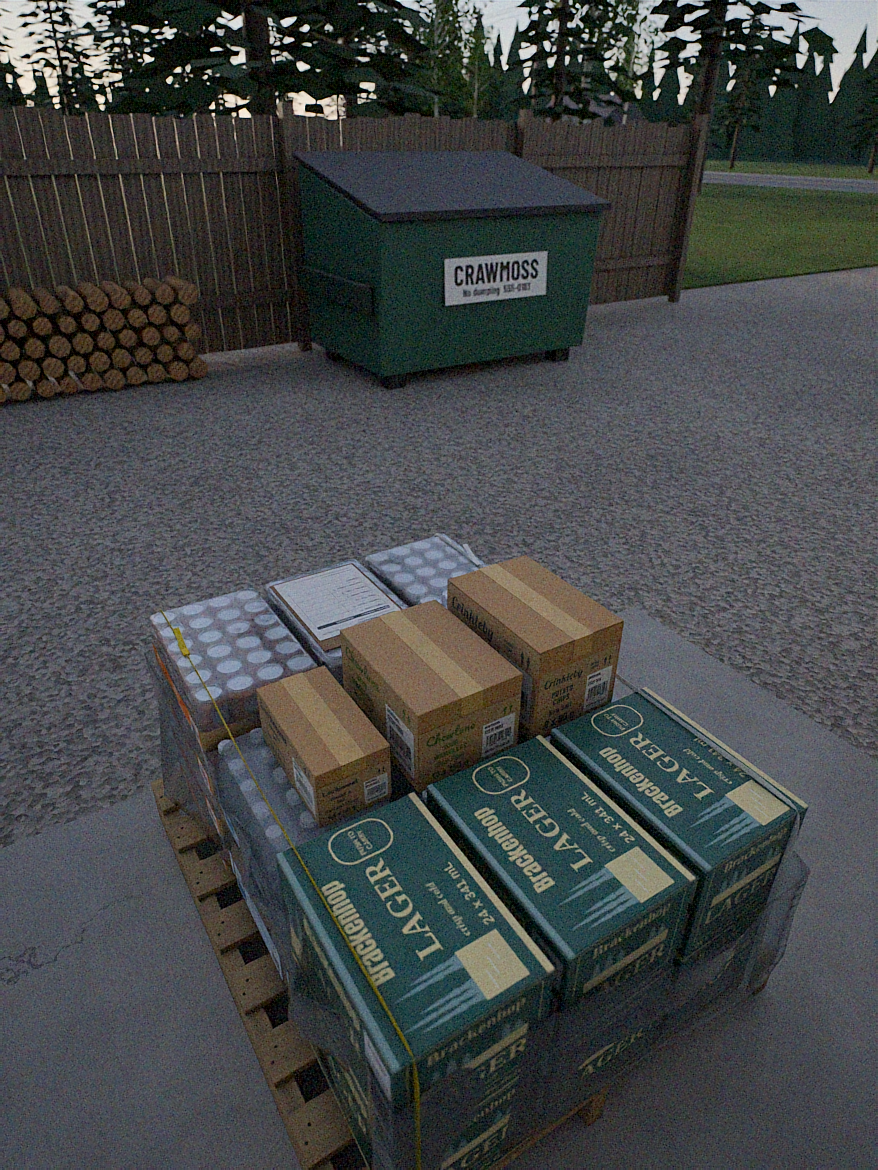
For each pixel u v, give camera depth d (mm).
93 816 2071
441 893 1165
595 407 5230
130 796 2134
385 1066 968
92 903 1838
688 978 1386
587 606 1572
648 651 2757
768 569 3289
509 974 1053
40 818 2063
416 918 1127
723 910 1326
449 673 1432
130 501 3834
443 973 1054
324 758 1321
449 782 1364
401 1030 986
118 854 1963
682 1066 1528
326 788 1311
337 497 3899
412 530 3582
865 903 1857
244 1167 1372
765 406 5284
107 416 4972
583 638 1478
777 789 1357
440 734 1383
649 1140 1414
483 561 3328
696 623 2919
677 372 6025
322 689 1484
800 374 6007
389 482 4073
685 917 1286
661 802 1328
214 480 4075
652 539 3524
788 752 2311
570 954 1080
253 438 4640
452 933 1107
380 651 1492
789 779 2214
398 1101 983
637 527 3631
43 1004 1624
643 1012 1336
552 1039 1192
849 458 4439
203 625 1756
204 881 1746
